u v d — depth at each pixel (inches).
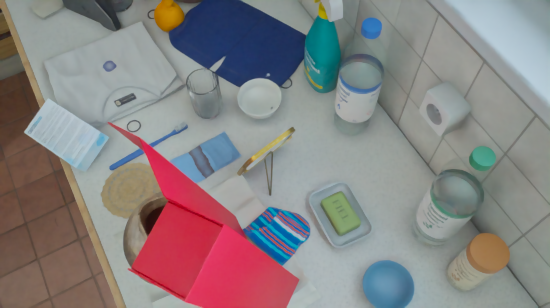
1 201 78.16
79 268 72.91
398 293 35.05
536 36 26.72
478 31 27.00
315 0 38.00
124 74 44.30
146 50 45.25
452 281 34.95
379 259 36.46
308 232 37.25
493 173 32.70
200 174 39.69
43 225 76.16
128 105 43.08
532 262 33.14
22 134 83.91
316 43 39.14
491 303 34.84
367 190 39.07
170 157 40.76
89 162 40.05
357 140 41.21
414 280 35.69
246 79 44.10
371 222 37.07
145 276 22.71
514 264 35.16
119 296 35.51
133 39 45.88
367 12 38.08
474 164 27.64
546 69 25.68
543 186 28.93
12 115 85.74
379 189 39.09
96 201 39.02
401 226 37.62
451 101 31.87
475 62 29.51
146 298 35.42
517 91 26.19
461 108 31.60
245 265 25.72
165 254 22.79
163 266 22.58
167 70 44.10
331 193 38.74
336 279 35.82
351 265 36.28
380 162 40.21
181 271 22.23
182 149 41.09
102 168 40.39
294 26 47.17
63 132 39.92
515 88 26.22
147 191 39.10
